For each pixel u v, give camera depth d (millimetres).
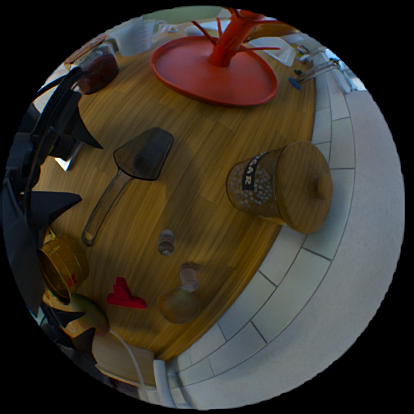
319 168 136
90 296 246
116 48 616
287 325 133
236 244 304
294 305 146
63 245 183
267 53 257
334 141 186
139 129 238
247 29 78
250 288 250
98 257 247
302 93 306
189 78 230
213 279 304
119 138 231
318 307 112
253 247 291
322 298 116
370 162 94
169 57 208
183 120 253
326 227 165
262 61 243
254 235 309
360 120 101
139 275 270
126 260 261
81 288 239
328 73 164
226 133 273
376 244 65
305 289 147
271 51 435
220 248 298
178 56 211
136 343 288
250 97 264
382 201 66
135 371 163
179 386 135
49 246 144
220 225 292
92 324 170
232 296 263
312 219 140
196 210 279
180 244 280
